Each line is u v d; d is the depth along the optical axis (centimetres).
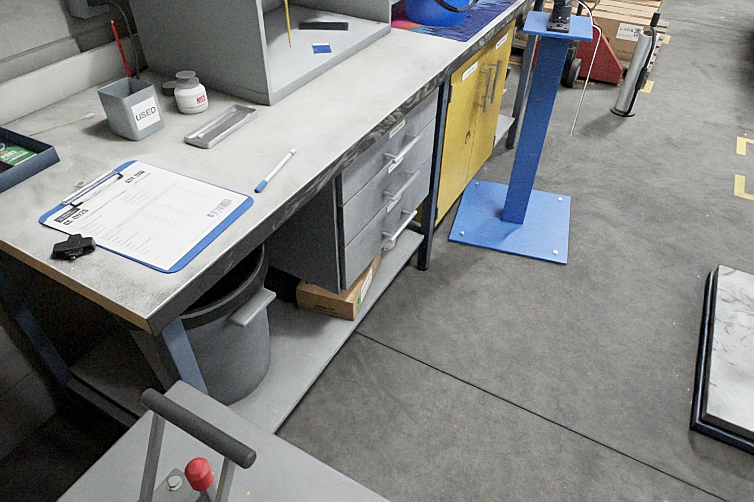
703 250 223.4
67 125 115.9
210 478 47.3
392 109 123.9
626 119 314.6
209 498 49.3
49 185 98.1
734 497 143.8
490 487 145.2
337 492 60.5
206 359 124.7
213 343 121.8
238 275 143.1
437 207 195.6
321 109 123.4
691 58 392.2
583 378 173.1
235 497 59.9
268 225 92.8
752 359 168.6
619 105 317.1
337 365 175.7
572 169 271.0
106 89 108.8
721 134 302.3
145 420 67.1
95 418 159.4
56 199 94.8
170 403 45.0
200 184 98.3
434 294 201.4
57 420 158.6
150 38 130.9
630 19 344.3
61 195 95.7
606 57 340.8
